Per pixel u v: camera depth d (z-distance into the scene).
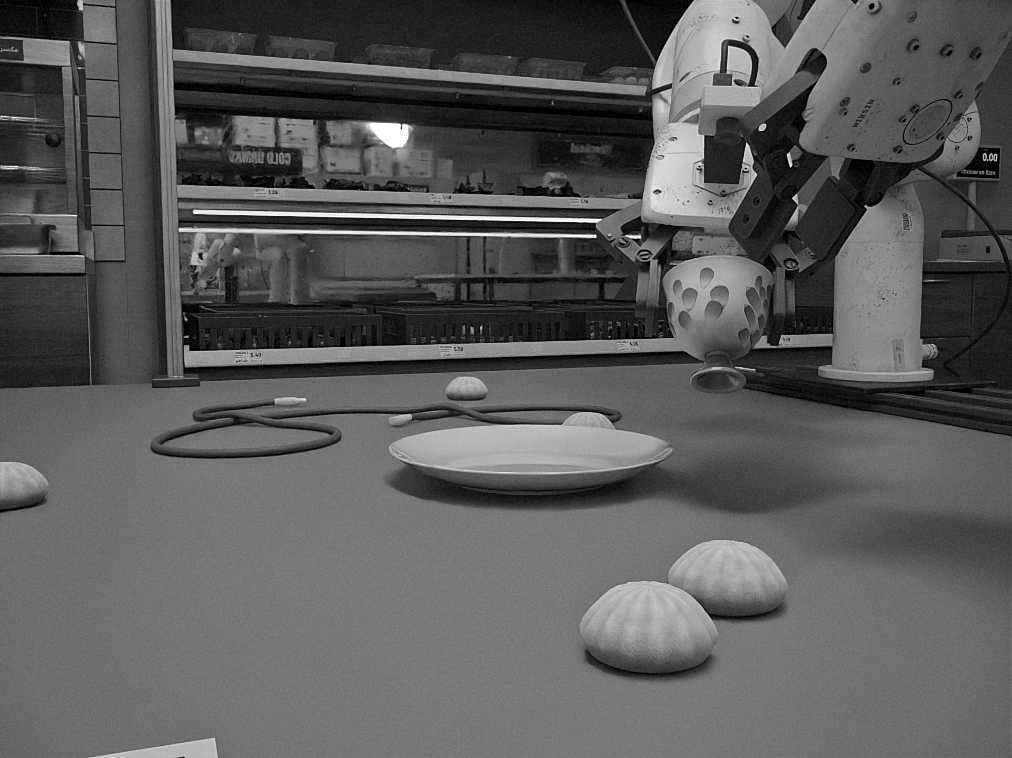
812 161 0.499
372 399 1.148
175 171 1.283
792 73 0.480
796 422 0.953
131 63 2.719
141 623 0.397
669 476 0.691
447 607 0.415
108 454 0.786
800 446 0.815
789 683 0.336
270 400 1.072
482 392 1.140
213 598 0.428
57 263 2.105
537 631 0.386
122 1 2.697
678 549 0.504
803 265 0.618
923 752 0.286
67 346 2.153
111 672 0.347
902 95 0.472
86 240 2.701
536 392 1.216
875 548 0.504
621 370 1.511
